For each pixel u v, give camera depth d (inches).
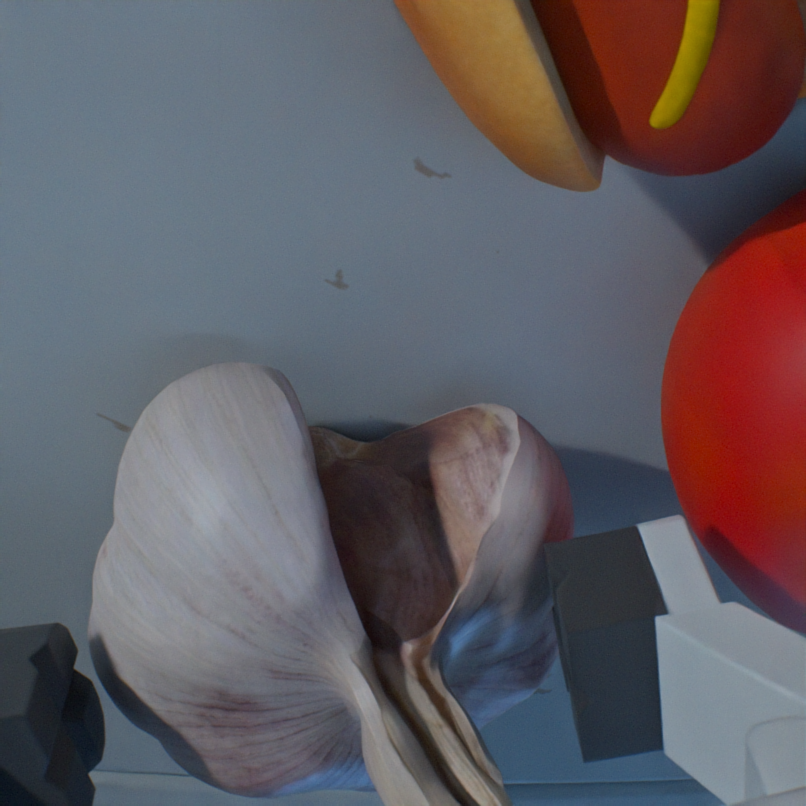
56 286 5.10
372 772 4.39
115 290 5.16
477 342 5.64
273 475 4.32
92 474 5.67
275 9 4.61
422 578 4.84
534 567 4.74
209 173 4.95
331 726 4.70
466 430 5.12
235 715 4.62
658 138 3.96
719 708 3.91
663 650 4.09
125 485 4.57
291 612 4.27
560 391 5.88
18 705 4.26
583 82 3.97
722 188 5.40
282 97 4.82
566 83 4.06
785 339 4.30
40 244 4.98
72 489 5.70
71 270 5.07
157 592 4.45
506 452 4.87
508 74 3.73
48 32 4.48
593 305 5.64
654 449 6.19
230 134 4.87
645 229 5.46
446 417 5.39
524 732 7.28
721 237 5.55
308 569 4.24
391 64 4.82
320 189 5.08
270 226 5.13
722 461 4.56
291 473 4.34
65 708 4.76
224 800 7.17
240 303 5.31
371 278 5.36
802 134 5.31
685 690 4.07
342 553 5.03
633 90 3.84
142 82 4.68
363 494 5.23
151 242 5.07
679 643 3.98
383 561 4.92
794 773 3.22
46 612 6.10
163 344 5.35
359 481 5.32
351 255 5.28
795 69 3.92
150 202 4.97
